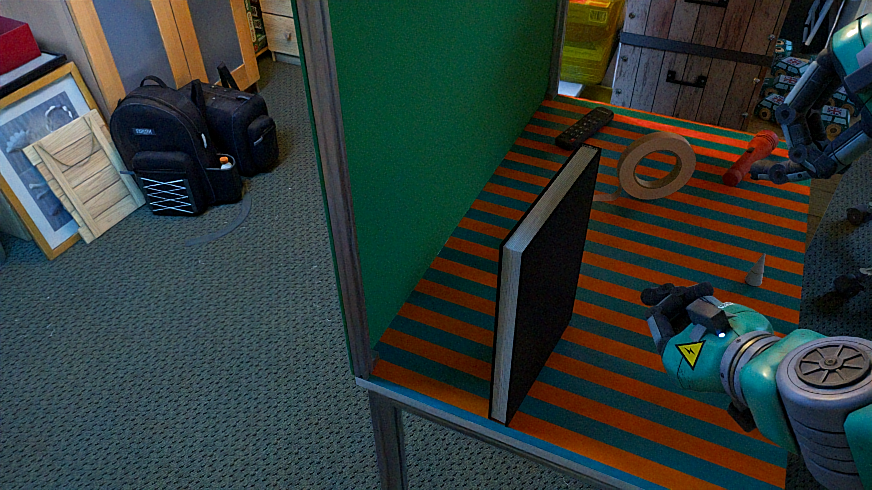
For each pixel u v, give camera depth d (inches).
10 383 74.48
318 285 85.35
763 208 46.34
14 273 87.85
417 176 36.45
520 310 27.97
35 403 72.42
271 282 85.89
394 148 32.75
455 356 36.99
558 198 28.35
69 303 83.61
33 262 89.40
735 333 20.85
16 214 85.11
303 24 22.85
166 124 87.89
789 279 41.11
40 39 89.75
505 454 67.00
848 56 19.21
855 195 97.70
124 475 65.88
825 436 16.65
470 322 38.85
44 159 85.93
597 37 67.85
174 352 77.46
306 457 67.07
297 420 70.33
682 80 60.93
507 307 28.16
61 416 71.13
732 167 48.16
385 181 32.85
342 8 25.11
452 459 66.67
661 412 34.08
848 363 16.78
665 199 47.26
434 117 36.34
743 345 20.14
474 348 37.39
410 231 37.75
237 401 72.24
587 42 67.97
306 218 95.55
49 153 86.24
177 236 92.99
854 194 97.88
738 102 60.08
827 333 78.17
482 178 47.69
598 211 46.36
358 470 65.92
